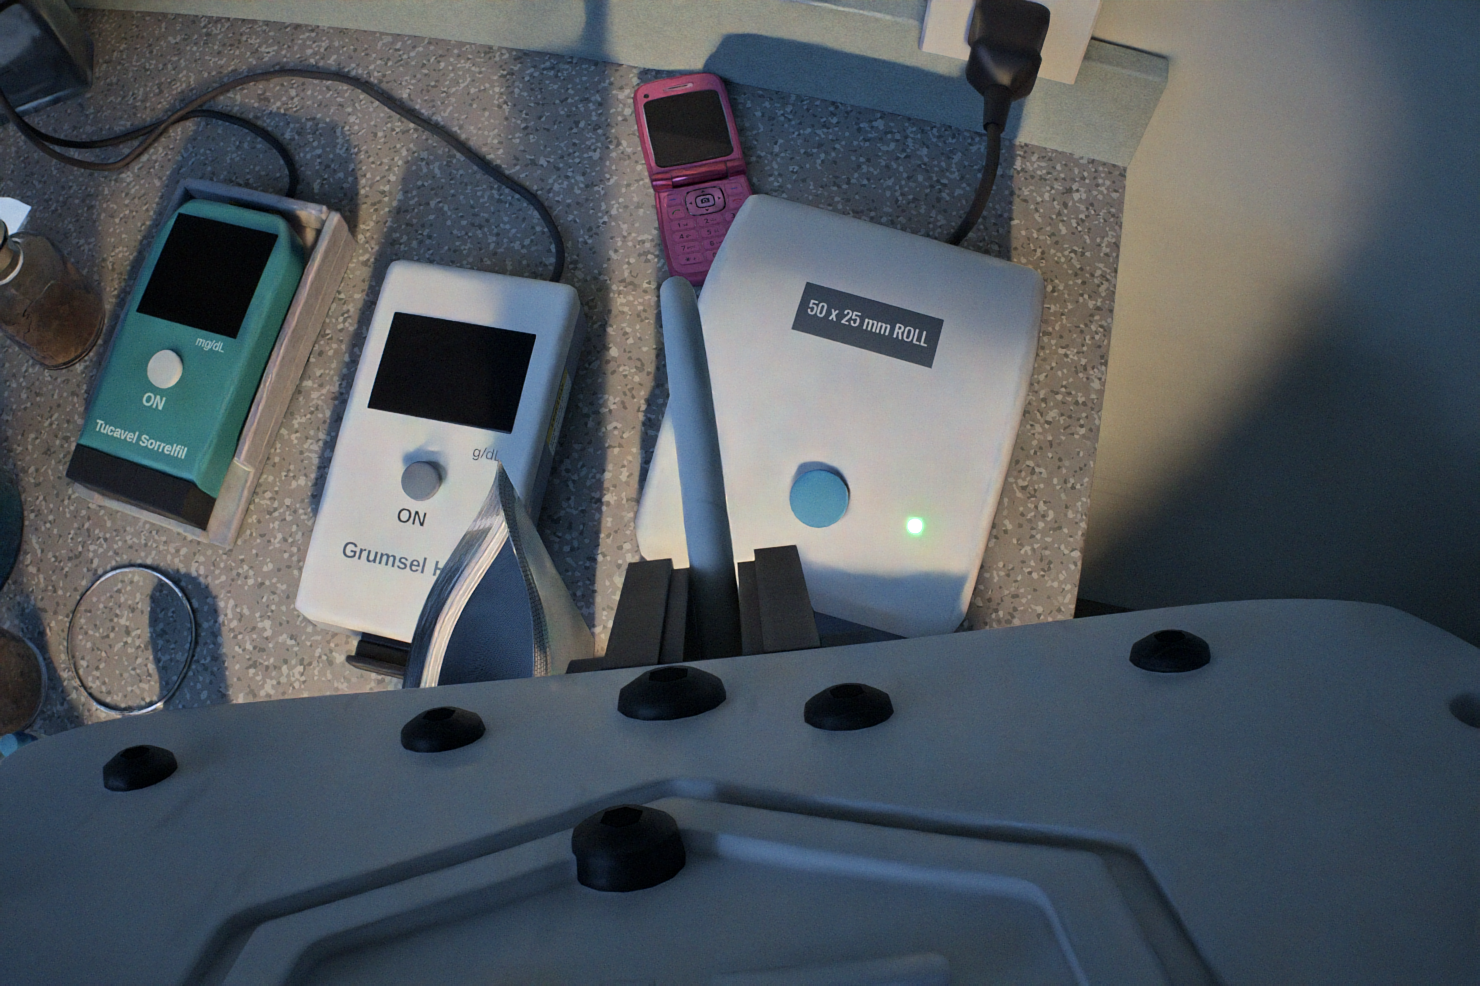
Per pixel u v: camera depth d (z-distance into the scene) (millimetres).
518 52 627
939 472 431
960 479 431
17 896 50
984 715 62
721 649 142
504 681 75
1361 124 543
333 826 56
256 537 539
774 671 72
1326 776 51
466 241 589
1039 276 469
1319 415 832
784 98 617
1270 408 842
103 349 570
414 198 597
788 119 612
